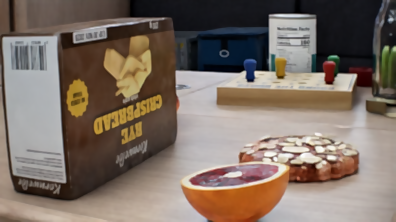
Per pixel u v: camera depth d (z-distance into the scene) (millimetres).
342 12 2476
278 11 2600
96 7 2684
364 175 472
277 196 362
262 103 766
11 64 424
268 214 397
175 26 2824
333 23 2499
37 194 443
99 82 453
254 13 2648
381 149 547
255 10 2646
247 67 809
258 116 706
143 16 2894
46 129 422
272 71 940
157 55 541
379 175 470
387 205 402
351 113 711
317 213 395
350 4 2458
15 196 438
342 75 865
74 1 2531
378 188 439
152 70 534
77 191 433
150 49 528
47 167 429
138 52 507
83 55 430
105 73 460
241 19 2678
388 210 393
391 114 696
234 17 2692
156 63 540
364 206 403
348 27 2472
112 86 471
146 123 529
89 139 444
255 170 387
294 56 912
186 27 2801
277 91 757
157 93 546
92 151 448
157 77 544
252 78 812
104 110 461
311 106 747
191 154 550
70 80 417
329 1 2496
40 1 2326
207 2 2741
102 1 2723
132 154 508
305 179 459
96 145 453
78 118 429
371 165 498
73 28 441
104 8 2743
